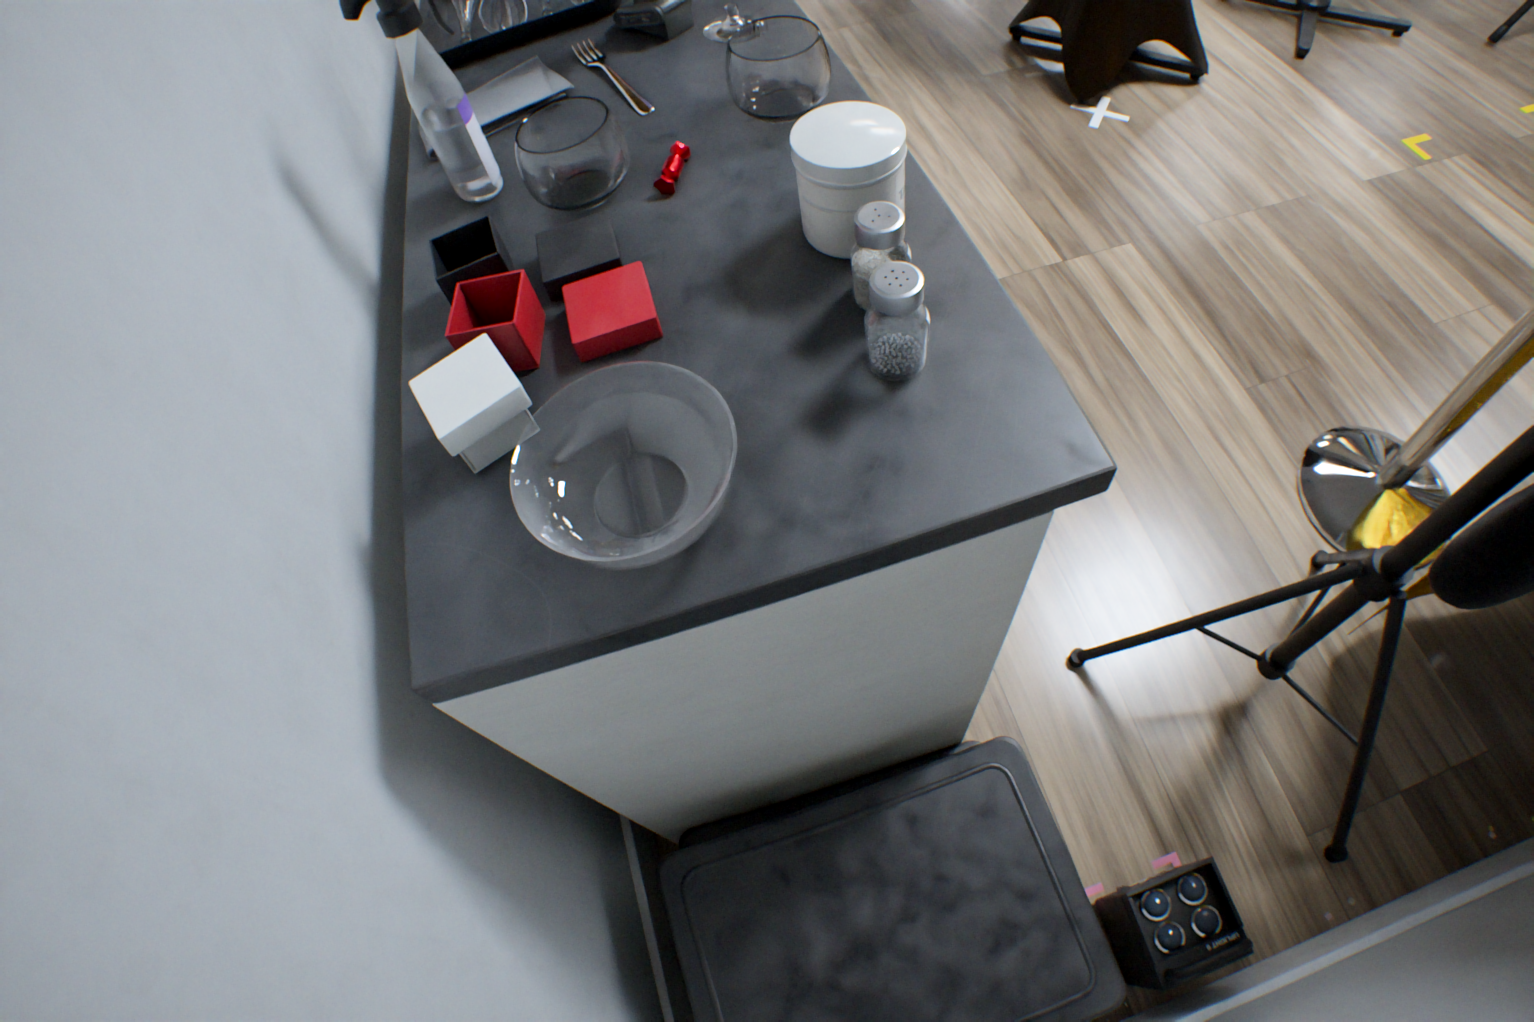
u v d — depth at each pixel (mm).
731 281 598
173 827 310
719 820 1009
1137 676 1201
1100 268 1656
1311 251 1594
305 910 379
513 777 754
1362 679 1121
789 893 791
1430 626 1139
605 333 561
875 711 761
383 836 486
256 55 607
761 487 499
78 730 277
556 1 920
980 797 810
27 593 271
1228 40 2061
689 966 766
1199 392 1453
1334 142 1771
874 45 2258
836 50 2271
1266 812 1053
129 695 311
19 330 299
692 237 632
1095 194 1780
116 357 362
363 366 696
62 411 316
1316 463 1305
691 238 632
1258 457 1360
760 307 579
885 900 772
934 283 566
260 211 562
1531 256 1490
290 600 472
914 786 829
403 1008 429
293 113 663
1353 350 1442
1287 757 1087
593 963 777
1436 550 1185
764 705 651
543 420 557
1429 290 1488
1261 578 1243
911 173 634
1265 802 1061
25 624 266
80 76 373
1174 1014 866
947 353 531
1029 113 1978
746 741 728
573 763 656
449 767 622
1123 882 1047
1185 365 1491
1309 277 1557
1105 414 1463
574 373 575
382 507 655
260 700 408
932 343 537
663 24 801
